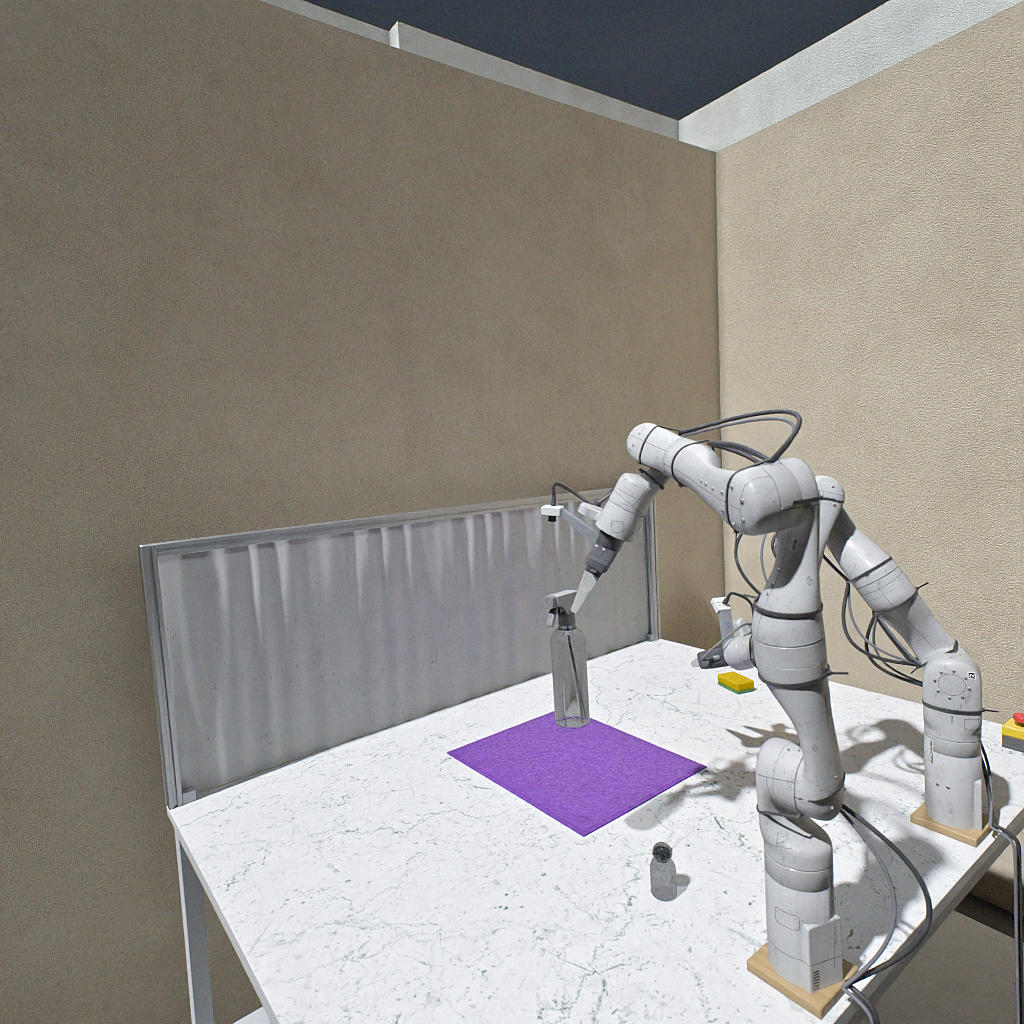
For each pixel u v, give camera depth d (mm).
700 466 957
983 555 2156
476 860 1305
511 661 2229
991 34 2018
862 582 1360
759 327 2708
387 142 1950
